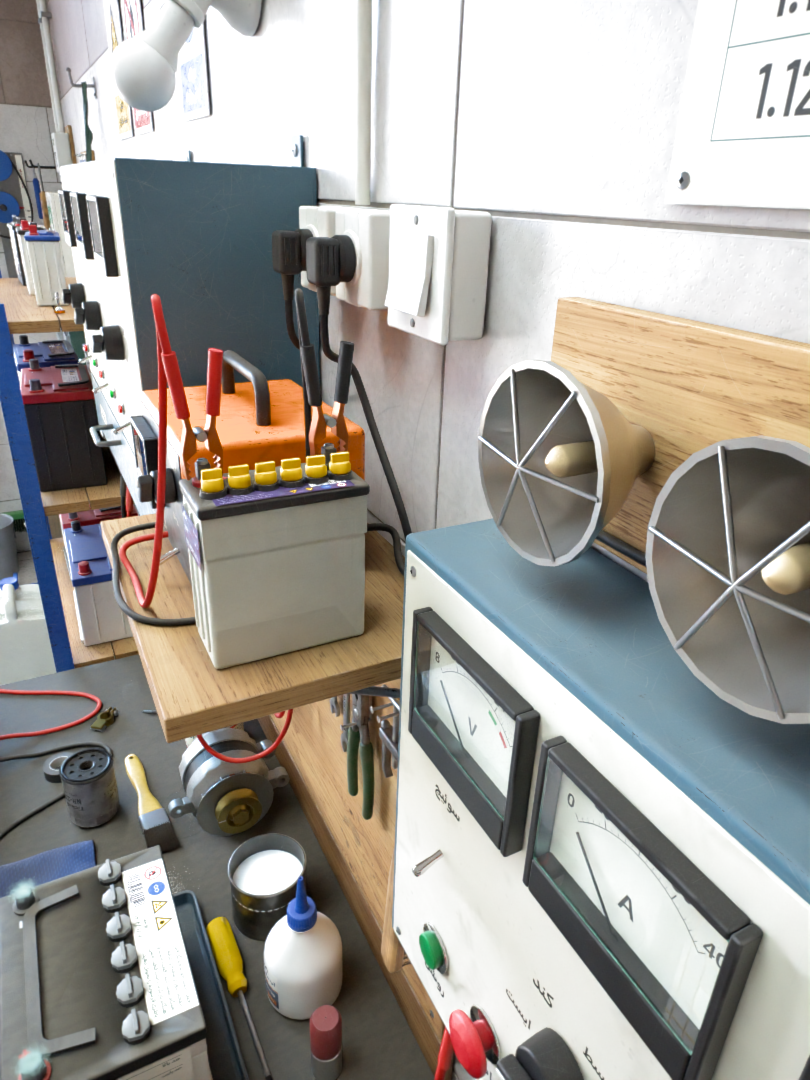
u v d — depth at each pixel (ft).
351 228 1.930
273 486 1.610
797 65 0.936
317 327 2.589
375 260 1.875
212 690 1.630
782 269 1.016
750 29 0.984
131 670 4.894
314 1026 2.571
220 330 2.440
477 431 1.791
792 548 0.838
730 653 0.910
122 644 5.280
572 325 1.327
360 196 2.040
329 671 1.709
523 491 1.273
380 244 1.864
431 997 1.779
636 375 1.208
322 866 3.528
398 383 2.127
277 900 3.083
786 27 0.941
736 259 1.077
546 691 1.111
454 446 1.902
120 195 2.156
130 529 2.189
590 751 1.037
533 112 1.416
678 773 0.896
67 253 8.296
